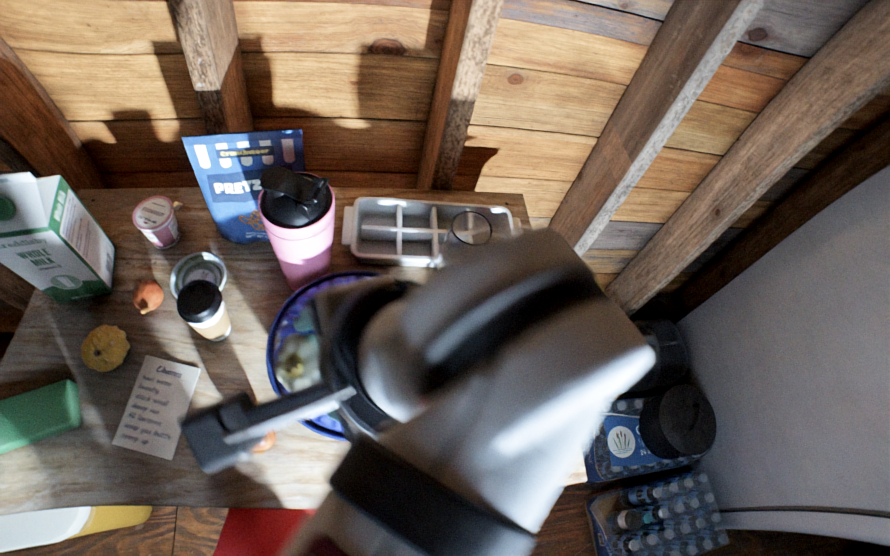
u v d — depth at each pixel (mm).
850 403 873
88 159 830
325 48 722
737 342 1222
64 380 525
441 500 85
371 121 882
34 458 488
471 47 596
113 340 536
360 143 931
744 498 1138
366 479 90
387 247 763
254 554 594
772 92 864
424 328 104
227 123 661
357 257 702
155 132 819
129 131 804
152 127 806
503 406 88
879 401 822
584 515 1296
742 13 553
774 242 1287
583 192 1052
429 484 87
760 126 918
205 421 147
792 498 994
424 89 827
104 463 501
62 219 506
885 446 813
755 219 1339
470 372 98
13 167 661
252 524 618
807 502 957
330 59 744
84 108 738
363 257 701
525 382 88
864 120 961
